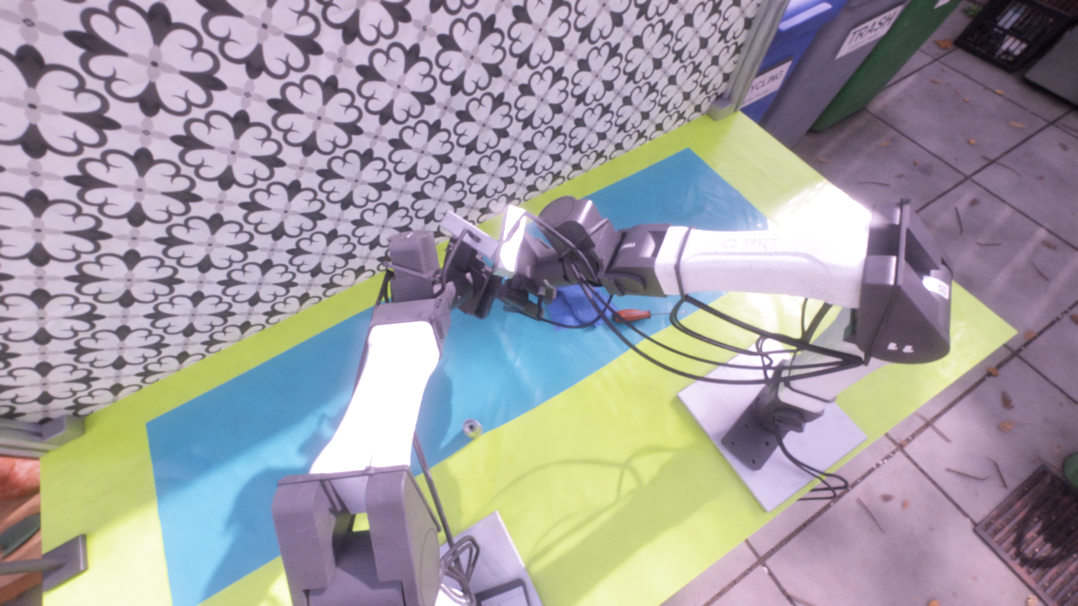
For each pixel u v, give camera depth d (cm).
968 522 126.6
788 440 68.7
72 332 63.3
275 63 49.8
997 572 120.7
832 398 52.8
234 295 73.7
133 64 43.4
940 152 193.0
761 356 62.0
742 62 95.1
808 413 57.0
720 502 66.4
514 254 51.0
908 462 134.8
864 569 122.5
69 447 75.3
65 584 65.5
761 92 128.7
